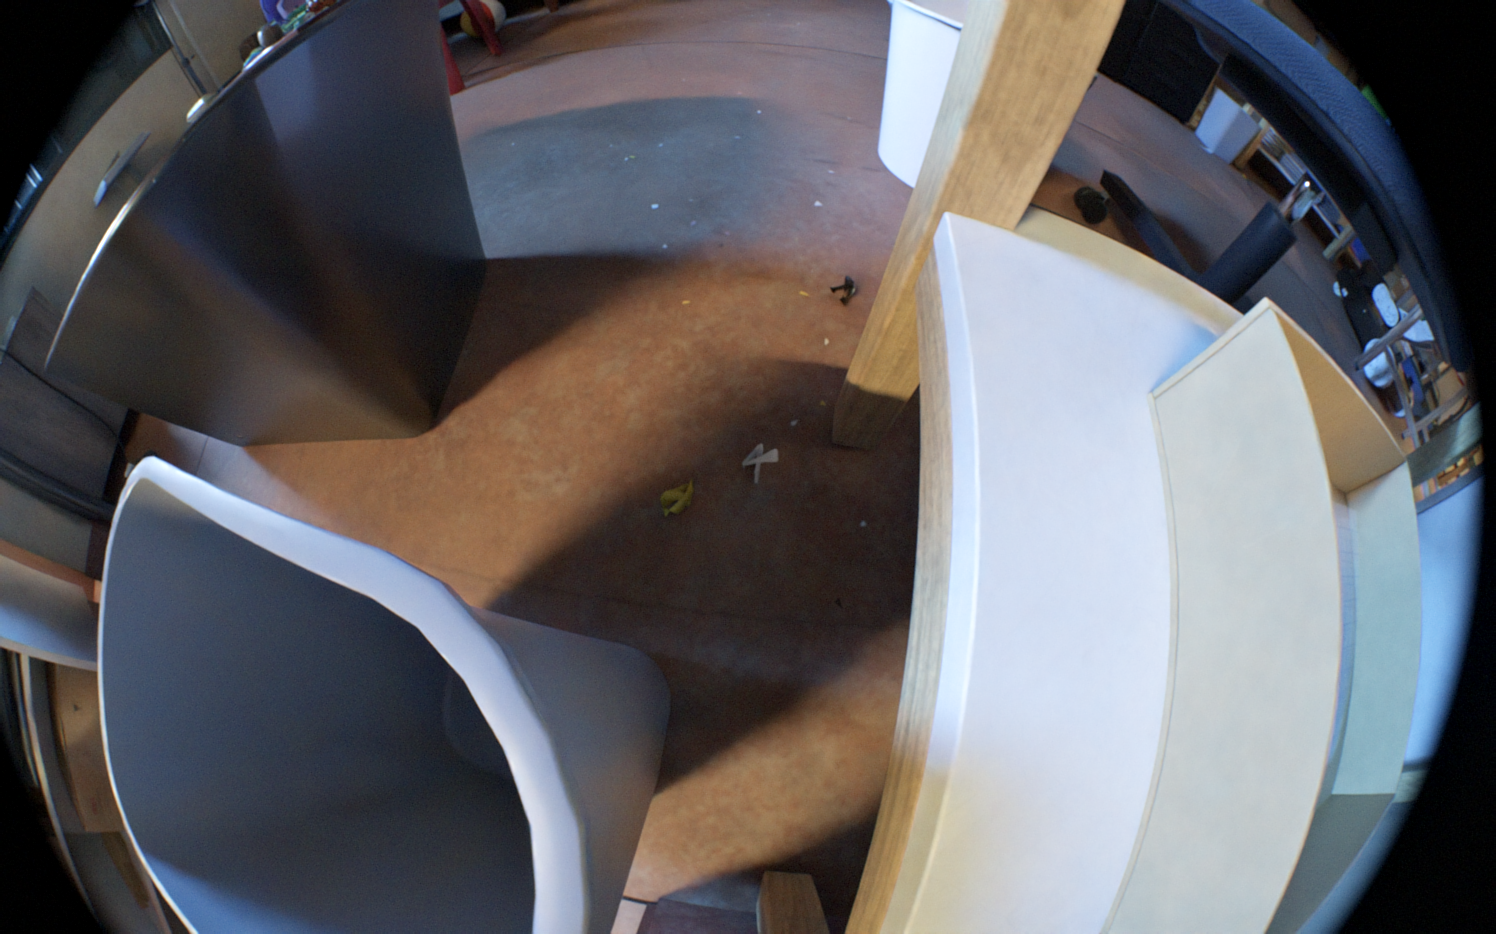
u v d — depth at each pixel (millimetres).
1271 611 59
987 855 86
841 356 432
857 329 442
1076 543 112
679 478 399
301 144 132
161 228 76
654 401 423
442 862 175
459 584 376
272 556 166
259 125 95
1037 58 79
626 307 460
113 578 71
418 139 246
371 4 111
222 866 68
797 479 395
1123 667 99
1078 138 615
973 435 125
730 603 365
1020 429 124
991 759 96
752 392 422
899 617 355
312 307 207
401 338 322
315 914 85
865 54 696
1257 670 58
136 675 76
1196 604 90
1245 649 65
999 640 106
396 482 410
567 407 425
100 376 140
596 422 419
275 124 105
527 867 201
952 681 111
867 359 276
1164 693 95
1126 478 118
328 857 128
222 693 131
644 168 543
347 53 123
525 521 392
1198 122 796
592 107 623
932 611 136
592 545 383
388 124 200
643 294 465
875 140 559
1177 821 65
